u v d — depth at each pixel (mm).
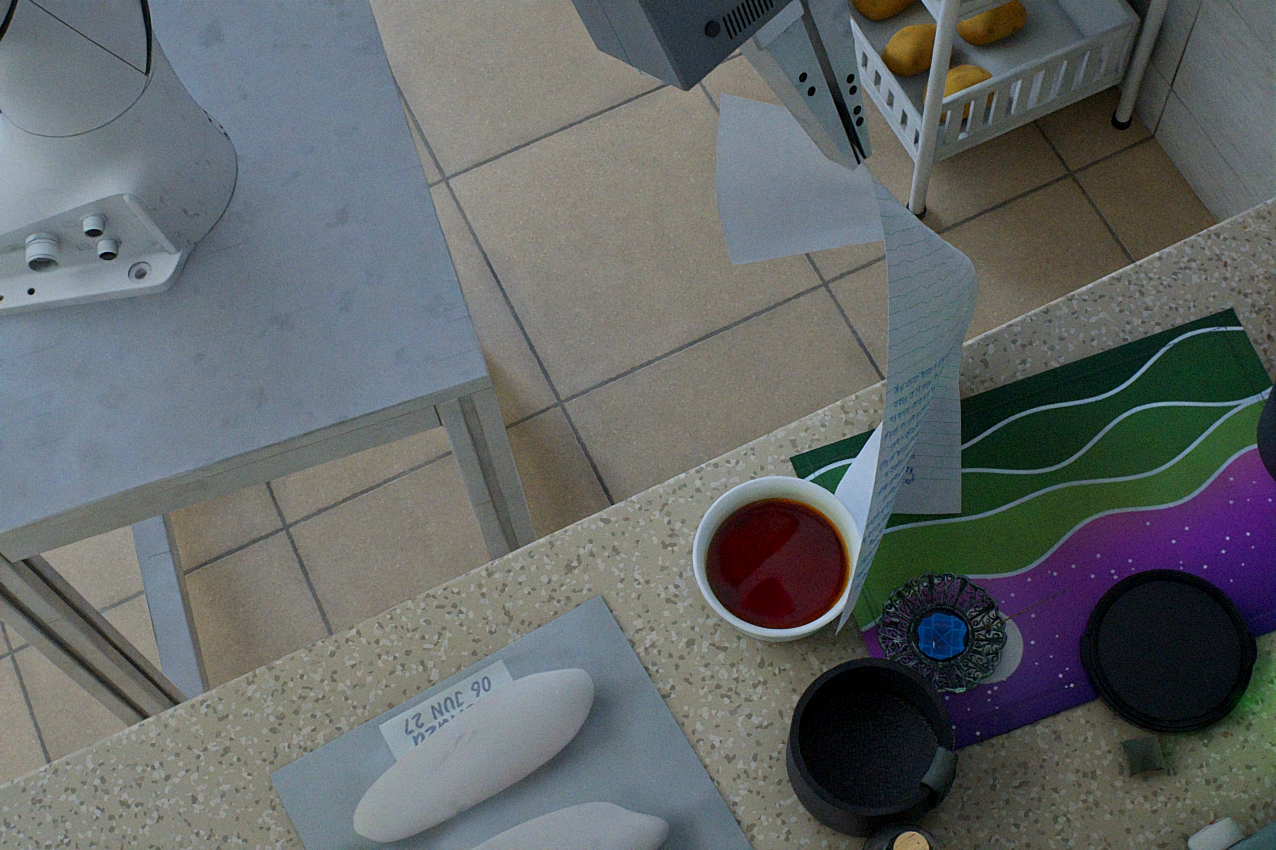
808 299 1981
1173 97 1959
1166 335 940
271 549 1892
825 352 1952
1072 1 2000
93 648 1327
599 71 2130
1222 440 912
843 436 928
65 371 1161
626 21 625
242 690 889
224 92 1250
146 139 1109
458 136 2102
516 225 2044
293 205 1205
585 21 658
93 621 1343
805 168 763
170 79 1119
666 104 2103
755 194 801
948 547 897
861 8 2018
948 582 889
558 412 1941
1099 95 2075
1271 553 884
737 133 756
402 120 1229
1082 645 862
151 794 868
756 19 635
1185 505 898
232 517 1911
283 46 1264
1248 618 870
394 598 1861
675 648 885
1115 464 910
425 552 1881
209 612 1866
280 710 883
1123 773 844
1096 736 852
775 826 844
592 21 652
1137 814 835
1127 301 952
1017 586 886
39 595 1215
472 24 2172
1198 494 900
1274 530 889
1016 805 841
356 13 1272
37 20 944
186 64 1263
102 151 1093
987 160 2045
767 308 1979
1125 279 957
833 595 849
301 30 1269
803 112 706
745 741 863
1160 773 842
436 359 1148
